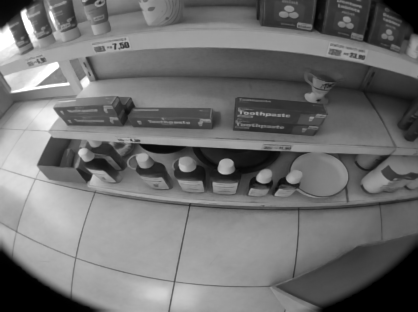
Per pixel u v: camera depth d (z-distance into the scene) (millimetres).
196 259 652
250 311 455
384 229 638
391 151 432
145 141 502
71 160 976
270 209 790
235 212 791
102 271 589
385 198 618
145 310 459
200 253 670
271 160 678
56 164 936
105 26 263
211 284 568
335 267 458
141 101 576
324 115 398
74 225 738
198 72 643
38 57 276
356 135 460
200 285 566
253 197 685
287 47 247
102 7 227
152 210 806
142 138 491
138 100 580
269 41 243
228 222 761
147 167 571
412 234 319
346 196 662
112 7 422
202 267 626
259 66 596
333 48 232
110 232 728
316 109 401
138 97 590
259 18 262
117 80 672
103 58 603
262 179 559
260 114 423
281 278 564
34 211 767
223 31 238
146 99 581
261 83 616
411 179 510
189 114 464
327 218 732
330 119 501
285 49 251
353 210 739
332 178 700
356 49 222
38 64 292
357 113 516
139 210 805
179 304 494
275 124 446
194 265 633
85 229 729
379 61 228
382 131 465
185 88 609
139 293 526
